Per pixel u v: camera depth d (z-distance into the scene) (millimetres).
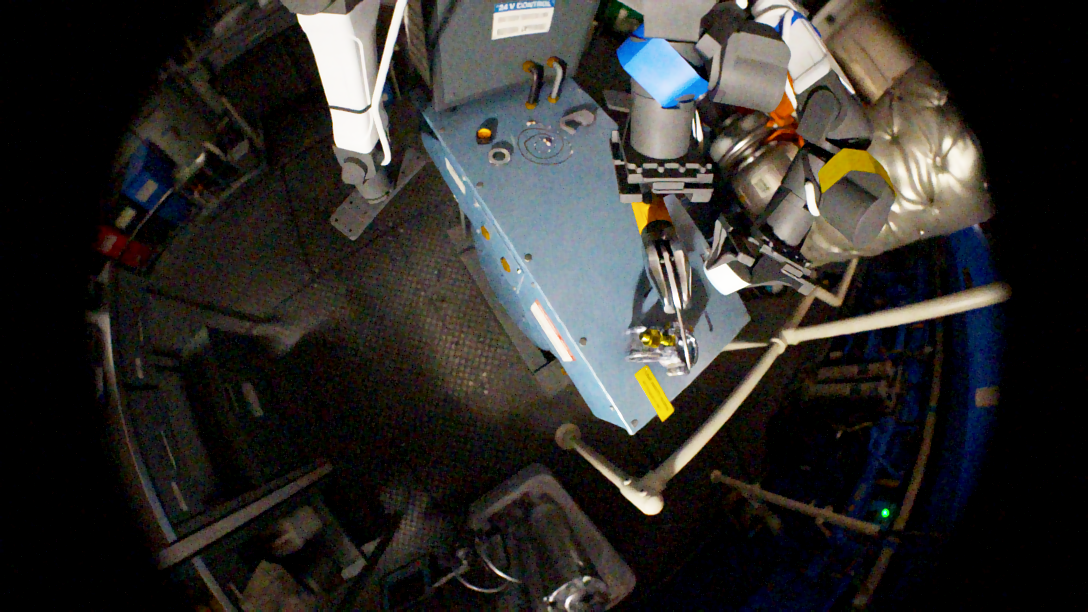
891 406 854
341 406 1077
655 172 222
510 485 1063
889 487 596
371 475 1048
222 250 1026
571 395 1294
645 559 1201
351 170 314
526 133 507
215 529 314
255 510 485
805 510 751
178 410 565
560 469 1221
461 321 1258
